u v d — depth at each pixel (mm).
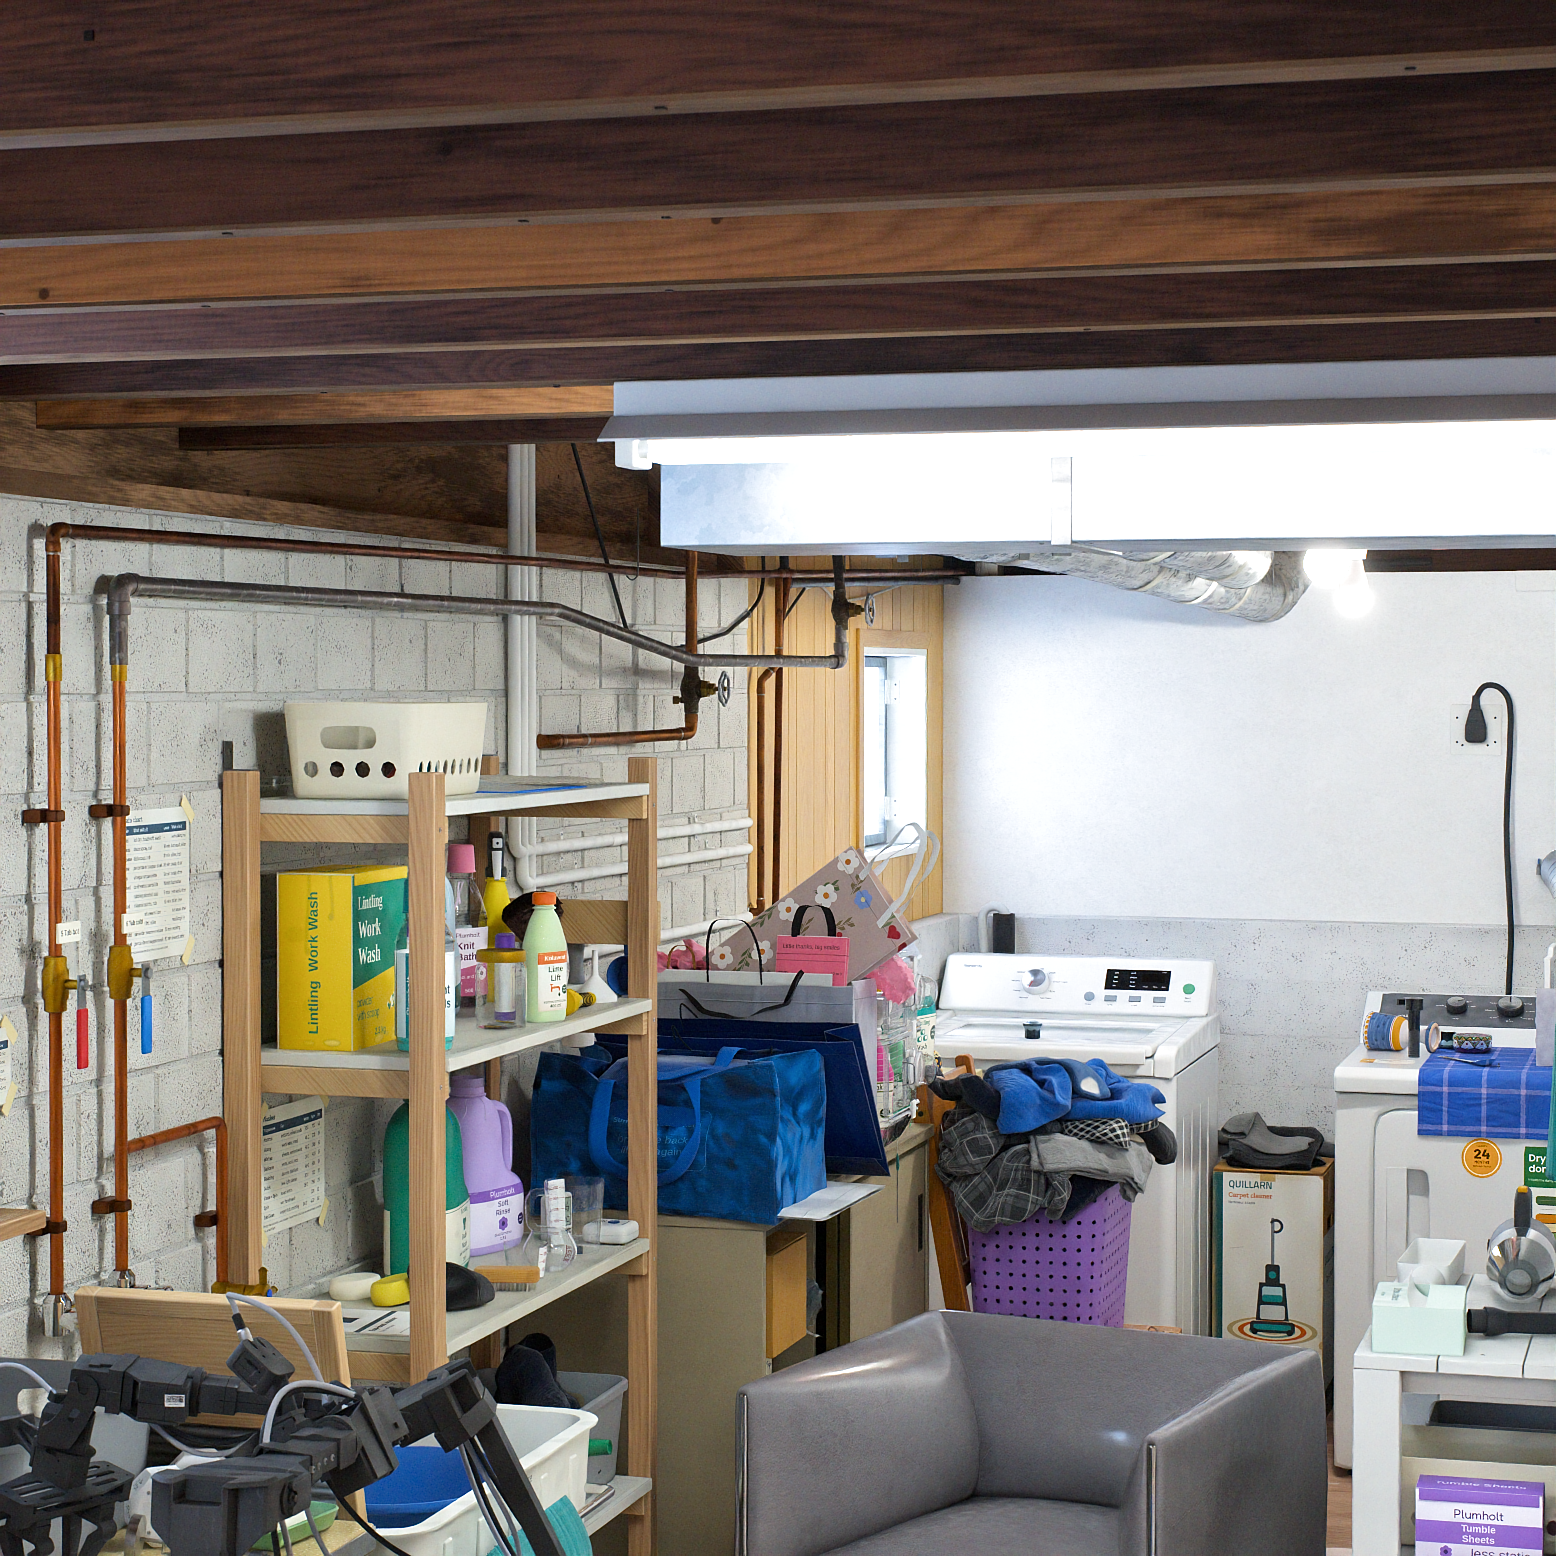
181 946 4153
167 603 4127
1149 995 7734
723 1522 5179
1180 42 1746
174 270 2817
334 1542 3329
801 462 3840
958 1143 6171
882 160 2213
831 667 6244
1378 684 7917
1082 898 8144
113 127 1933
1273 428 3350
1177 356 3380
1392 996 7680
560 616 5343
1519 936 7753
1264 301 2948
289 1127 4461
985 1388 5178
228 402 4142
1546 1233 4828
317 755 4296
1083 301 2996
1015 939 8112
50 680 3767
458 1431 2928
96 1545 3005
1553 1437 4616
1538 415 3217
